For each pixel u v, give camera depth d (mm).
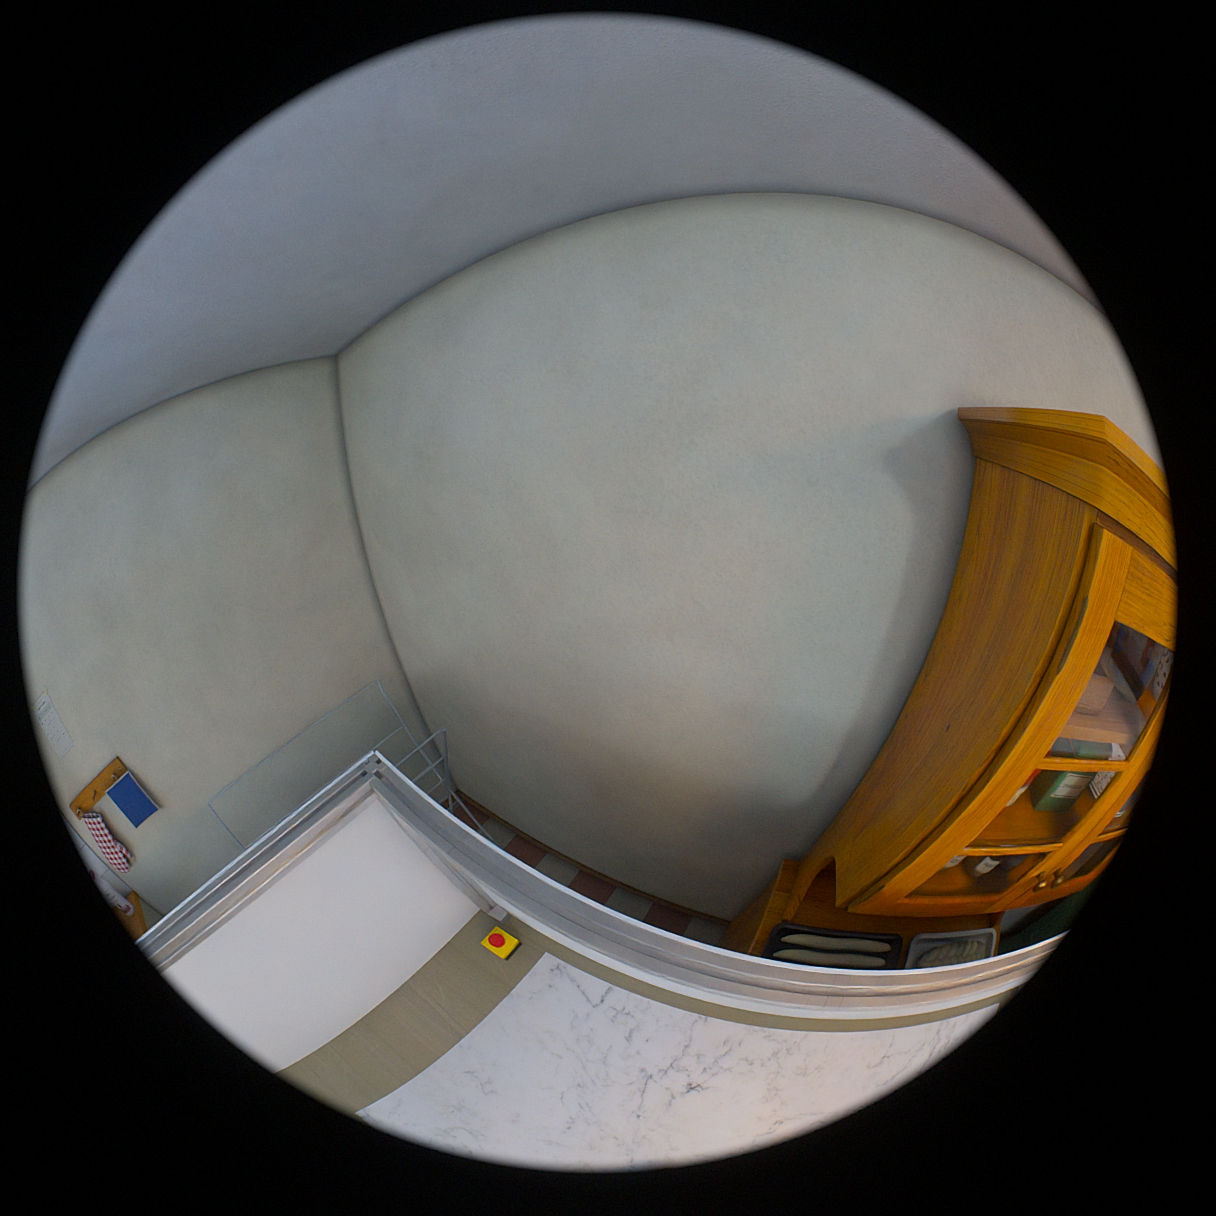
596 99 112
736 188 278
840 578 493
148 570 498
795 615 556
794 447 456
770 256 334
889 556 436
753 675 641
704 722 746
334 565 1158
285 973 204
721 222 335
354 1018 284
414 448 871
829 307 333
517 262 514
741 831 835
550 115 137
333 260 338
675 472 569
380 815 463
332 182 142
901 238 203
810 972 166
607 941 240
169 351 239
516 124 147
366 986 358
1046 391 162
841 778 614
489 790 1608
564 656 881
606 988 516
